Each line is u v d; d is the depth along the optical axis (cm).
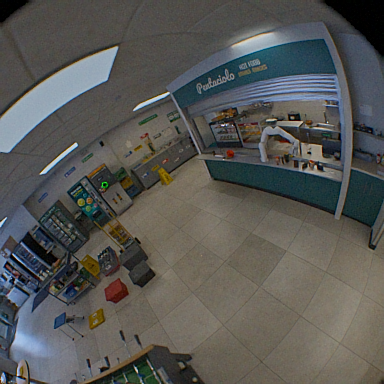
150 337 176.6
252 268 189.6
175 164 593.8
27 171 174.5
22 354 198.6
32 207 412.5
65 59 39.9
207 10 34.2
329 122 189.1
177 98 267.7
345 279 102.5
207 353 133.9
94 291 297.0
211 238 265.2
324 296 109.7
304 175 178.0
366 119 60.6
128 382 76.5
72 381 132.9
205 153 350.0
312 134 218.4
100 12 17.9
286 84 110.8
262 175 255.4
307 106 211.0
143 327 192.8
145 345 169.0
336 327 76.5
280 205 238.9
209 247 252.9
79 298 300.1
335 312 88.5
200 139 342.1
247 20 44.6
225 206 308.5
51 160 255.6
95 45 43.2
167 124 572.0
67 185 465.3
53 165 311.0
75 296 278.4
